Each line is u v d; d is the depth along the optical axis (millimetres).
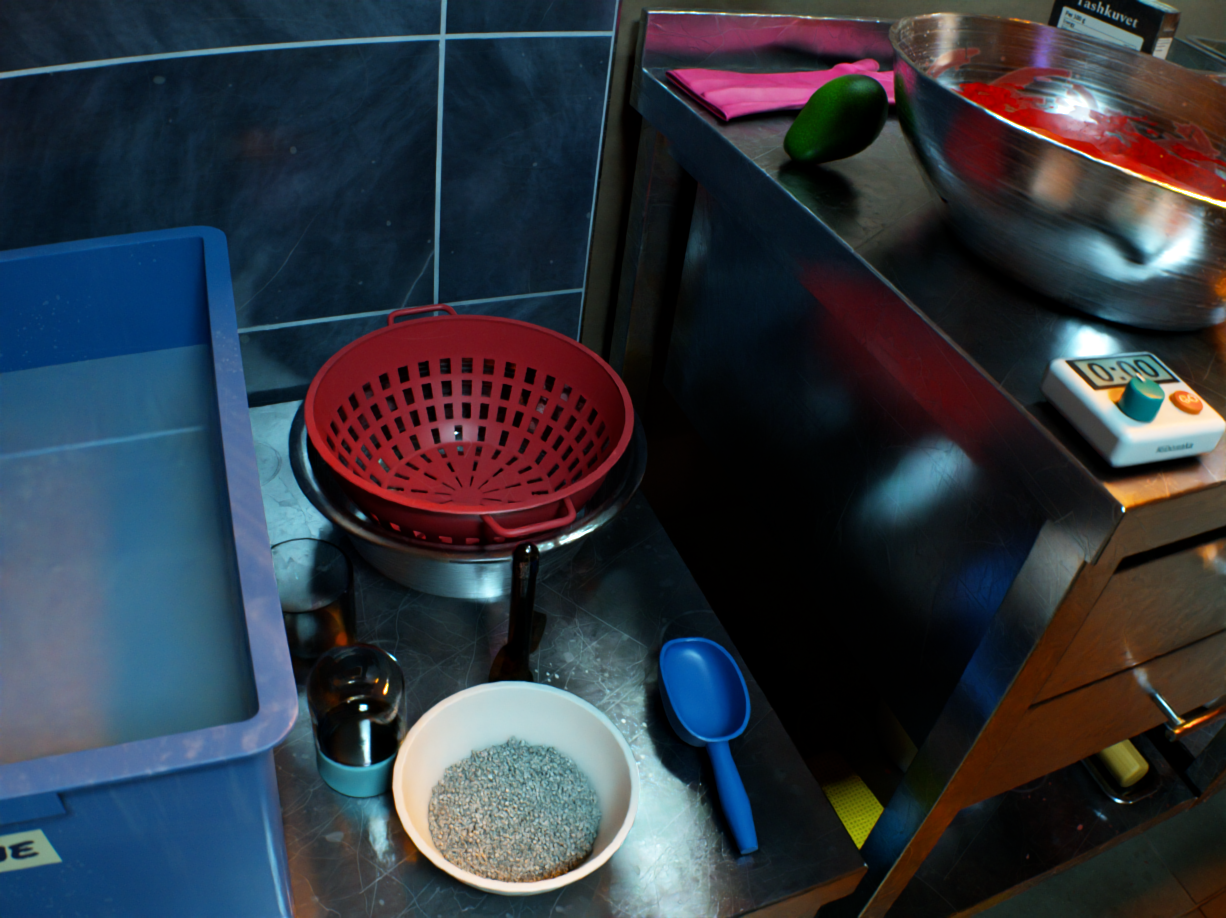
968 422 628
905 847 790
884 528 828
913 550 796
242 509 585
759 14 984
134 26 790
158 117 853
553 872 690
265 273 1002
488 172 1024
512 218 1072
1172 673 785
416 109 949
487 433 1053
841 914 905
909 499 790
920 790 760
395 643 863
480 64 942
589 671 865
